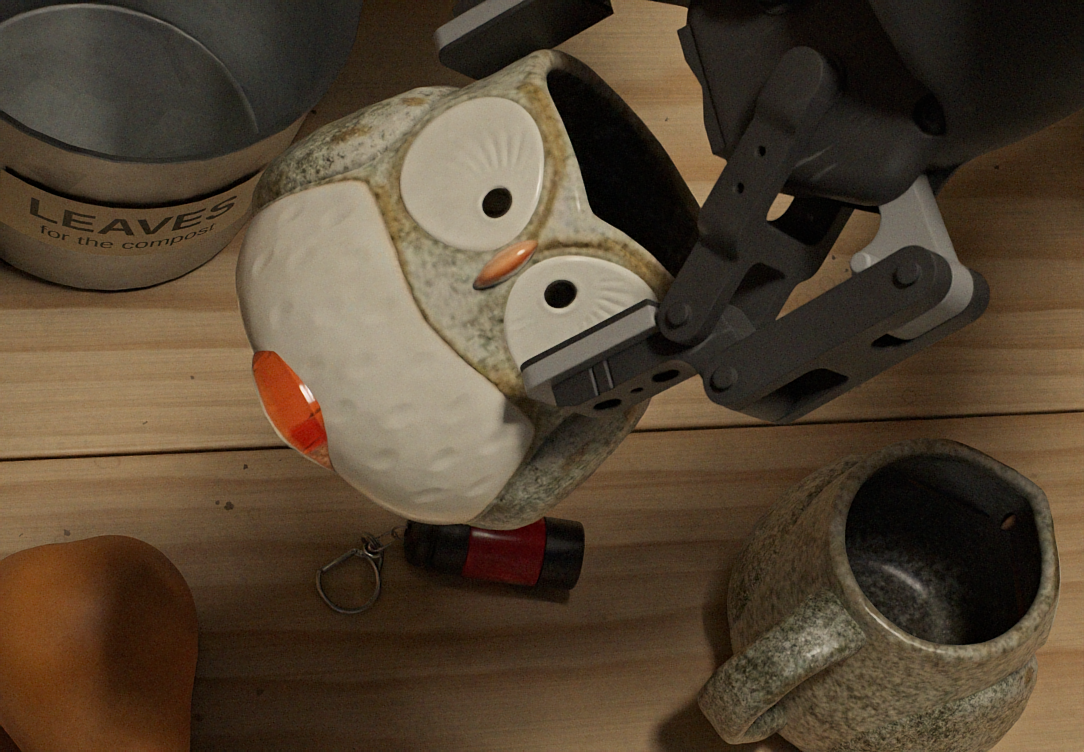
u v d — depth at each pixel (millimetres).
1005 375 1115
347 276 716
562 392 705
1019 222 1145
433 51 1105
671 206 774
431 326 712
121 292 1031
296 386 722
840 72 675
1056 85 653
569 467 739
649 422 1066
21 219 983
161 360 1025
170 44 1073
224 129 1065
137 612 917
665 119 1121
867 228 1125
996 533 1025
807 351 667
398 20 1107
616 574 1038
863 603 956
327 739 985
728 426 1076
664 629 1034
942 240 669
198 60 1074
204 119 1064
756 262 685
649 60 1130
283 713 985
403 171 721
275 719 983
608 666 1023
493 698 1007
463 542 1003
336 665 997
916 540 1058
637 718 1018
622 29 1132
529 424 727
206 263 1045
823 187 676
